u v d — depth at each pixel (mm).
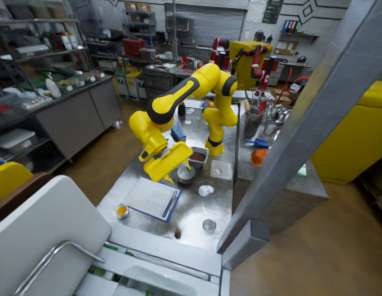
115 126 2914
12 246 230
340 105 194
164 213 875
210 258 460
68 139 1957
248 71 3901
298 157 261
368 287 1353
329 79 180
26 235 246
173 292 399
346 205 1962
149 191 975
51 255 279
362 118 1567
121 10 5421
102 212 860
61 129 1843
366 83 173
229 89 741
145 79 3037
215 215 892
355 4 160
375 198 2075
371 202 2007
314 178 1094
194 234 807
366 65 163
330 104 196
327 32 4555
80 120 2066
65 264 335
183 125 1583
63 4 3868
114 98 2607
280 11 4487
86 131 2197
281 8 4443
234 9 4680
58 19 1778
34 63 4557
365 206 1970
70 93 1852
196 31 5270
